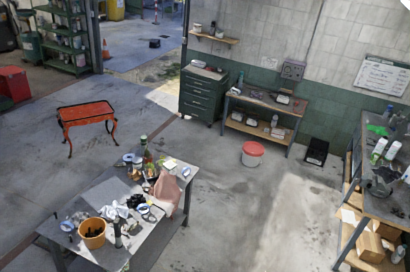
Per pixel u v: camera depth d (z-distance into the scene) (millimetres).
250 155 4128
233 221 3411
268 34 4284
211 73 4661
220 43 4647
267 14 4156
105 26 9281
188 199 3008
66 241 2037
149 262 2643
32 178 3604
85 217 2200
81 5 5619
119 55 7348
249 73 4696
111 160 4048
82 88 5685
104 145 4303
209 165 4202
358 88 4145
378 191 2695
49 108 4959
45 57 6405
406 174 2927
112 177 2597
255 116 4655
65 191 3493
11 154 3915
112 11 9635
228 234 3252
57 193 3454
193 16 4610
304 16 3978
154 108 5367
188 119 5185
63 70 6257
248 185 3949
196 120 5188
